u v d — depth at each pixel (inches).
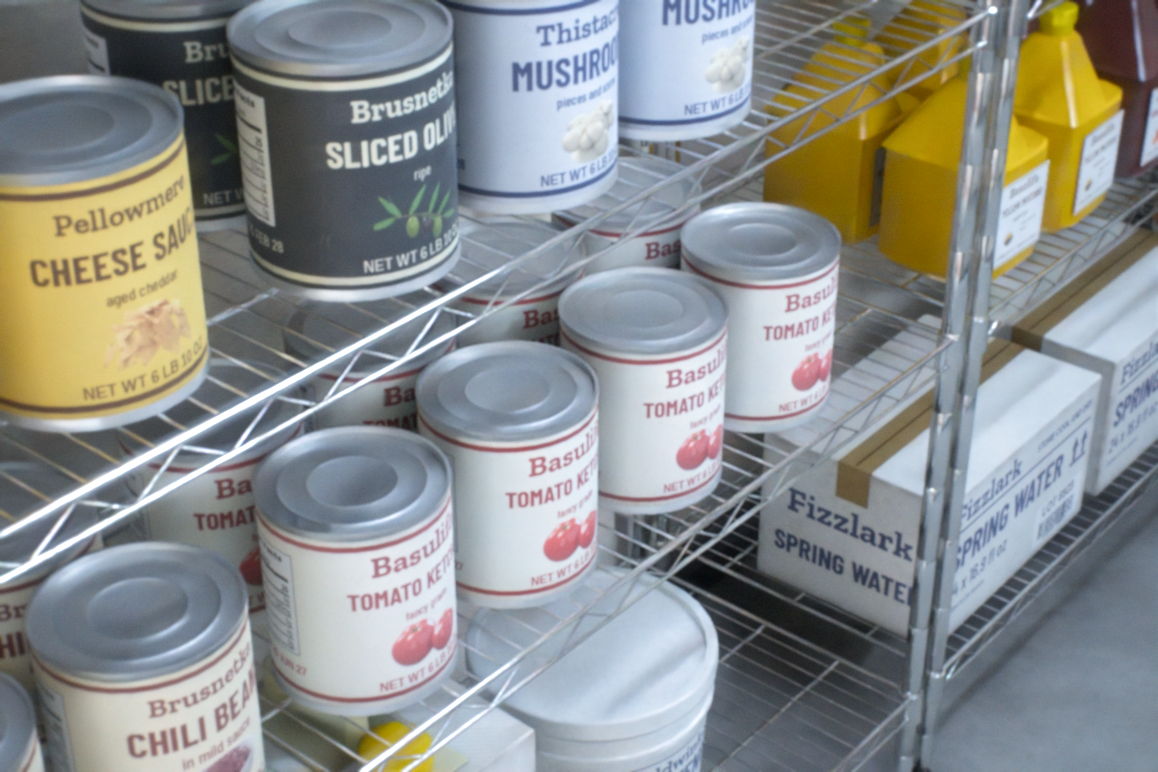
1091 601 109.33
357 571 57.71
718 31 61.75
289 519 57.97
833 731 99.84
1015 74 76.99
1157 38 92.18
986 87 75.52
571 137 57.63
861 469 92.54
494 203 58.36
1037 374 100.30
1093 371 102.56
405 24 53.12
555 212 58.57
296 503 58.70
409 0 54.75
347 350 51.30
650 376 67.14
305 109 50.75
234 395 64.18
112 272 46.01
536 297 70.75
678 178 60.81
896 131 84.21
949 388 82.57
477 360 66.12
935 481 85.07
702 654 78.52
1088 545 104.05
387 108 51.04
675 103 62.48
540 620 80.46
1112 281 109.21
